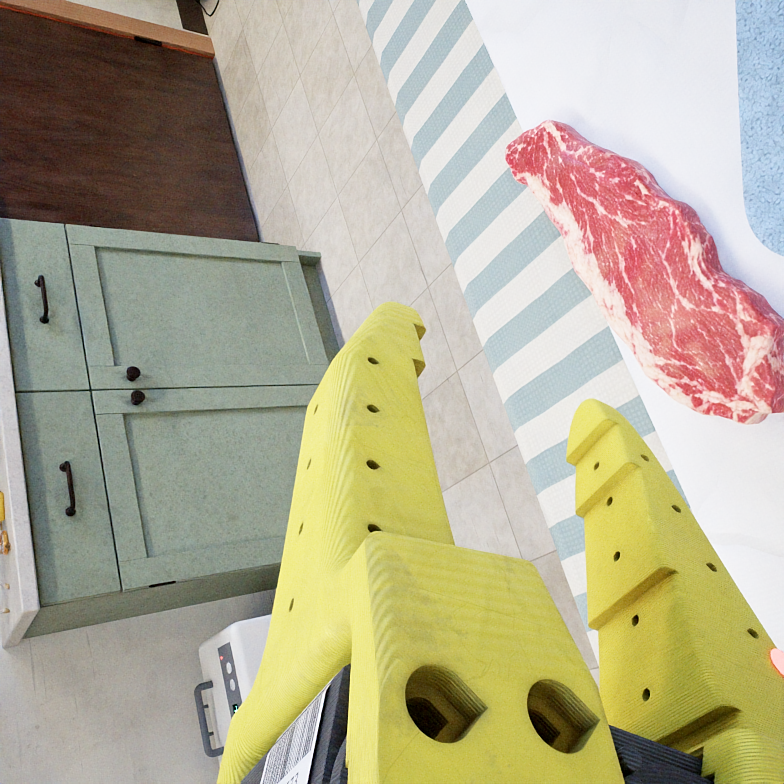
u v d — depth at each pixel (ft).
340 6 6.708
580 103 0.879
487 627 0.190
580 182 0.840
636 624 0.327
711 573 0.325
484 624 0.191
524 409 0.989
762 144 0.694
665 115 0.785
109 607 5.178
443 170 1.109
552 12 0.909
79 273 5.668
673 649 0.295
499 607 0.200
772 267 0.698
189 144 8.317
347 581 0.206
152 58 8.616
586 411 0.413
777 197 0.684
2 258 5.399
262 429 5.921
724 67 0.729
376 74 6.279
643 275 0.775
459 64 1.070
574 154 0.850
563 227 0.867
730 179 0.729
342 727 0.186
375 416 0.300
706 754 0.222
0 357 5.006
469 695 0.172
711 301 0.717
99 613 5.275
